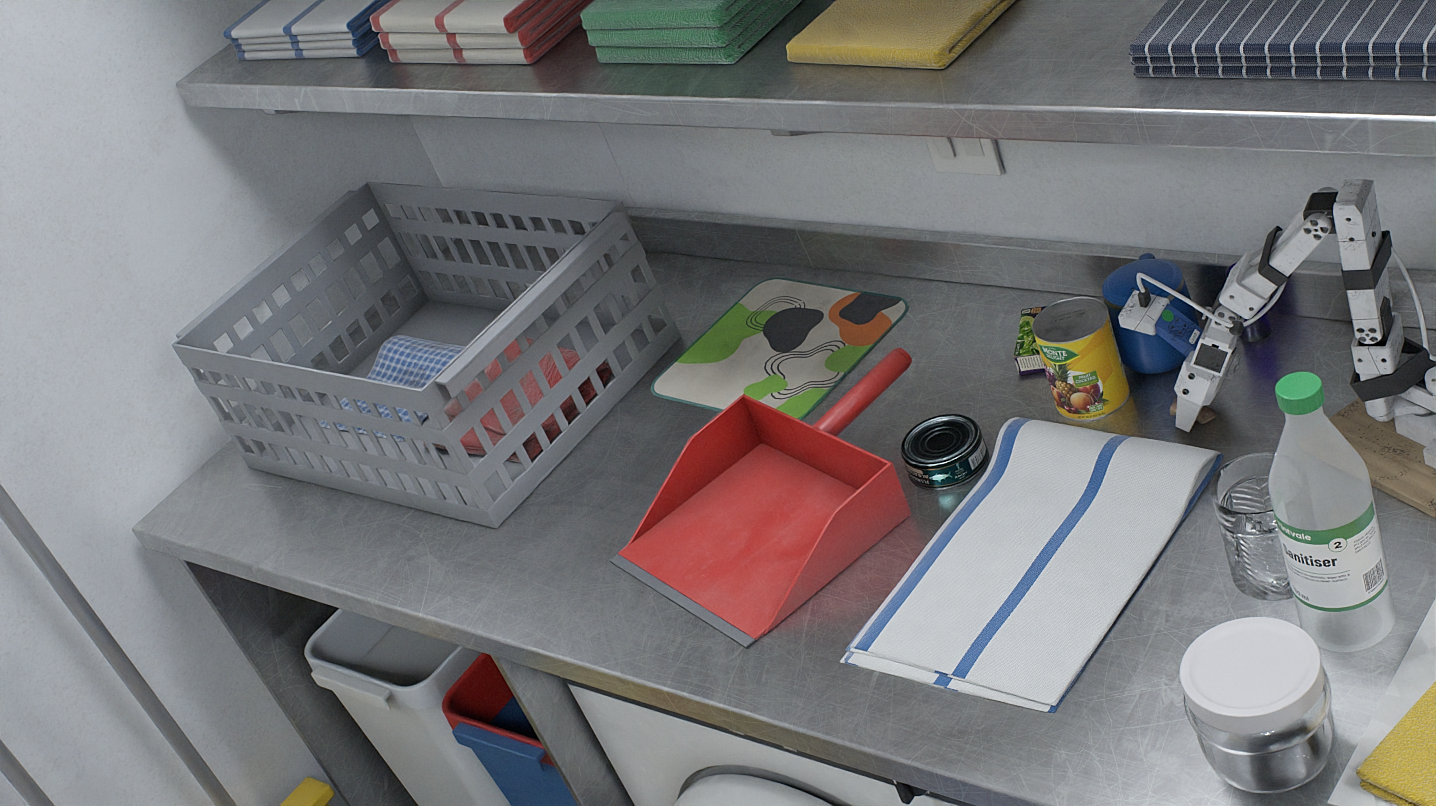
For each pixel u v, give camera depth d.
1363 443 1.707
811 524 1.899
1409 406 1.677
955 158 2.055
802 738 1.682
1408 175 1.747
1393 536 1.619
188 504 2.362
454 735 2.319
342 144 2.562
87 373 2.314
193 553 2.288
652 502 1.979
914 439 1.907
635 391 2.218
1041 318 1.878
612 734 2.131
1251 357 1.879
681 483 1.991
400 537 2.140
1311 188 1.821
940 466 1.859
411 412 2.024
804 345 2.171
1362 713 1.479
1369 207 1.574
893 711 1.655
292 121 2.495
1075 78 1.553
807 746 1.687
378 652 2.655
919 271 2.194
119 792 2.428
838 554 1.819
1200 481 1.755
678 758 2.070
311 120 2.518
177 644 2.466
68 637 2.342
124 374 2.353
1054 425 1.856
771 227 2.299
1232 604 1.619
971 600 1.724
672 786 2.129
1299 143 1.409
